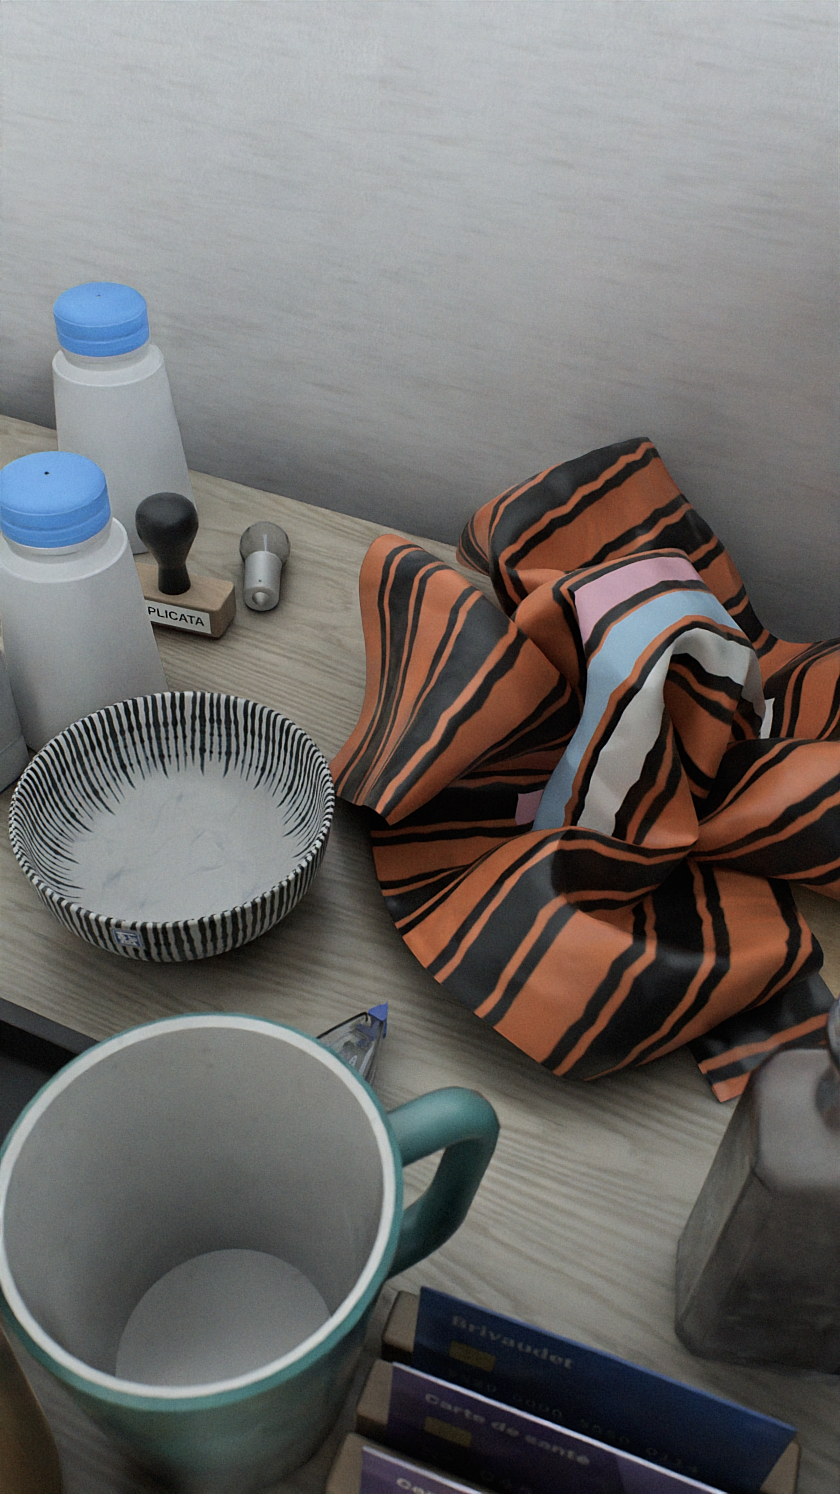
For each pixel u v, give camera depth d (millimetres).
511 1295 348
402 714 435
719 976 379
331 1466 317
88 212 599
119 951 395
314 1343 240
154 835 455
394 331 571
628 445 519
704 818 429
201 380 635
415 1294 348
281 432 635
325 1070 286
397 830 462
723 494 555
